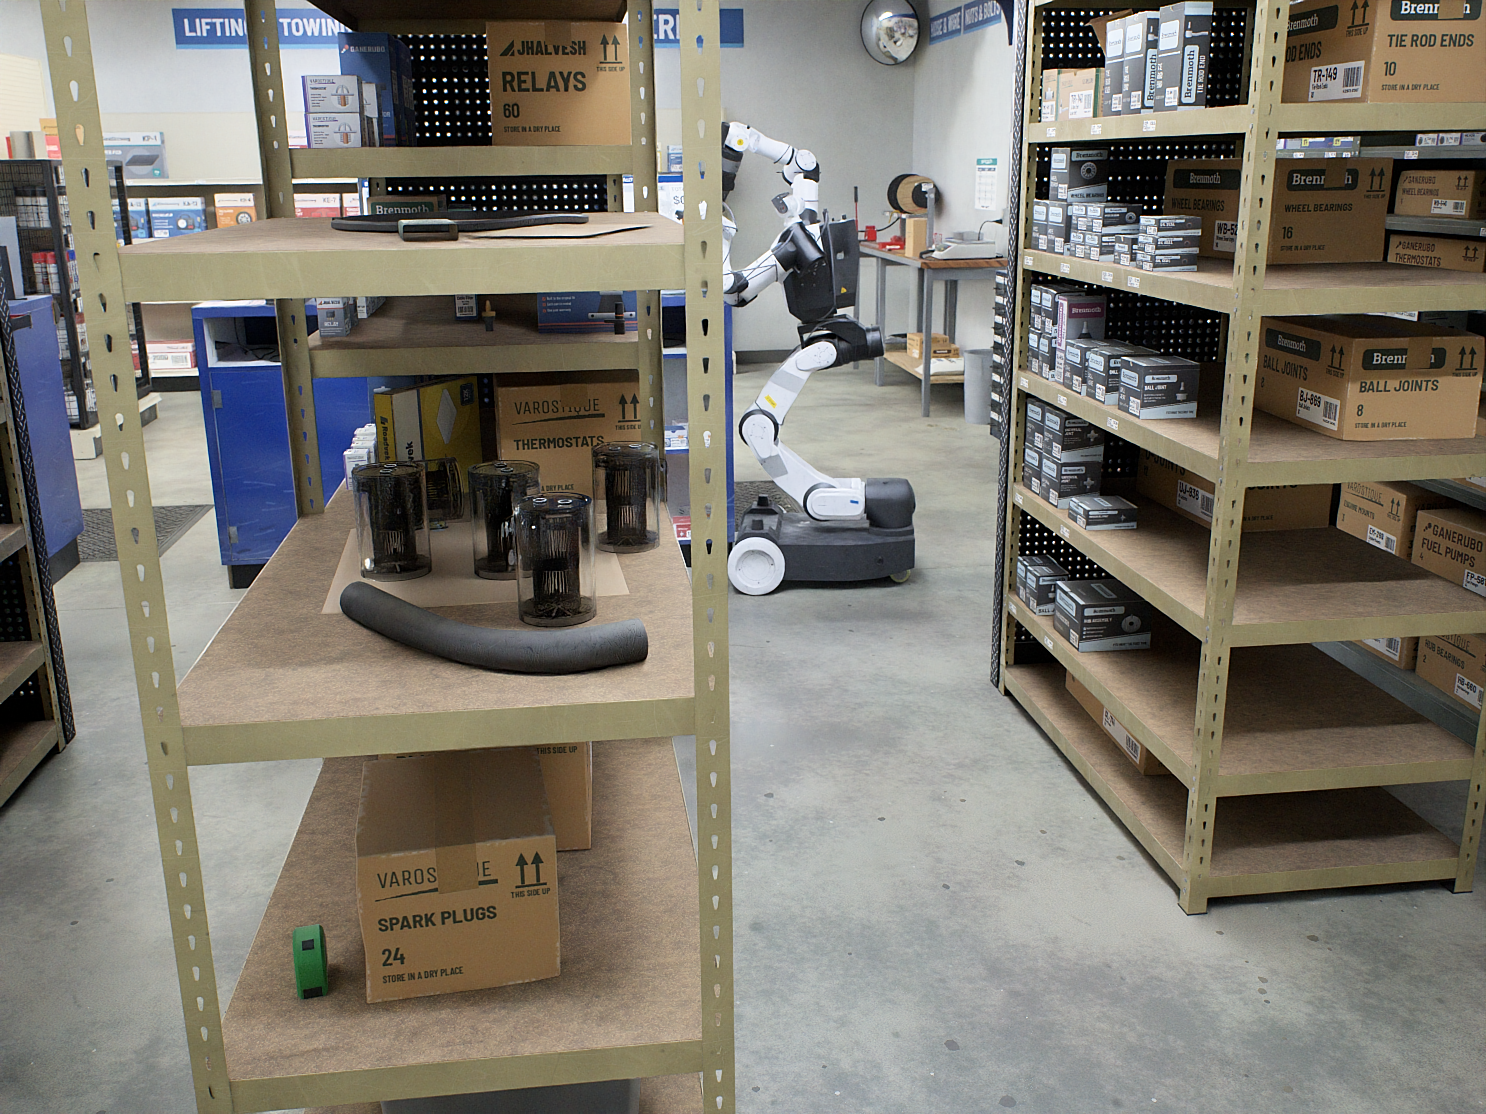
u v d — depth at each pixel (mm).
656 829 2105
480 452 2612
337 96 2369
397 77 2971
